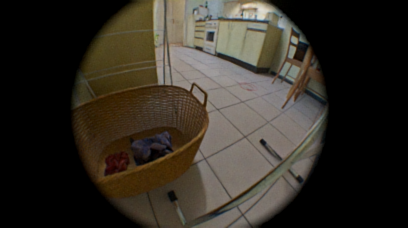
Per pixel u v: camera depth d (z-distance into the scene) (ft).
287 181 1.360
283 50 5.187
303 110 3.219
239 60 6.338
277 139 2.087
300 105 3.495
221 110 2.724
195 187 1.315
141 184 0.861
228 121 2.425
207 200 1.188
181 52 8.705
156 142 1.577
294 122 2.607
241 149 1.863
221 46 7.298
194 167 1.547
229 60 7.349
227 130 2.207
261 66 5.736
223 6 7.684
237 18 5.256
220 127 2.258
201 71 4.950
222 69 5.582
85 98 1.837
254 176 1.466
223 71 5.314
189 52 8.941
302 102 3.746
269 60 5.796
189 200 1.172
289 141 2.050
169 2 10.629
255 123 2.448
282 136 2.163
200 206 1.123
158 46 10.577
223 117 2.518
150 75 2.718
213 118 2.461
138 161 1.425
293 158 0.485
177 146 1.778
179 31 14.866
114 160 1.314
